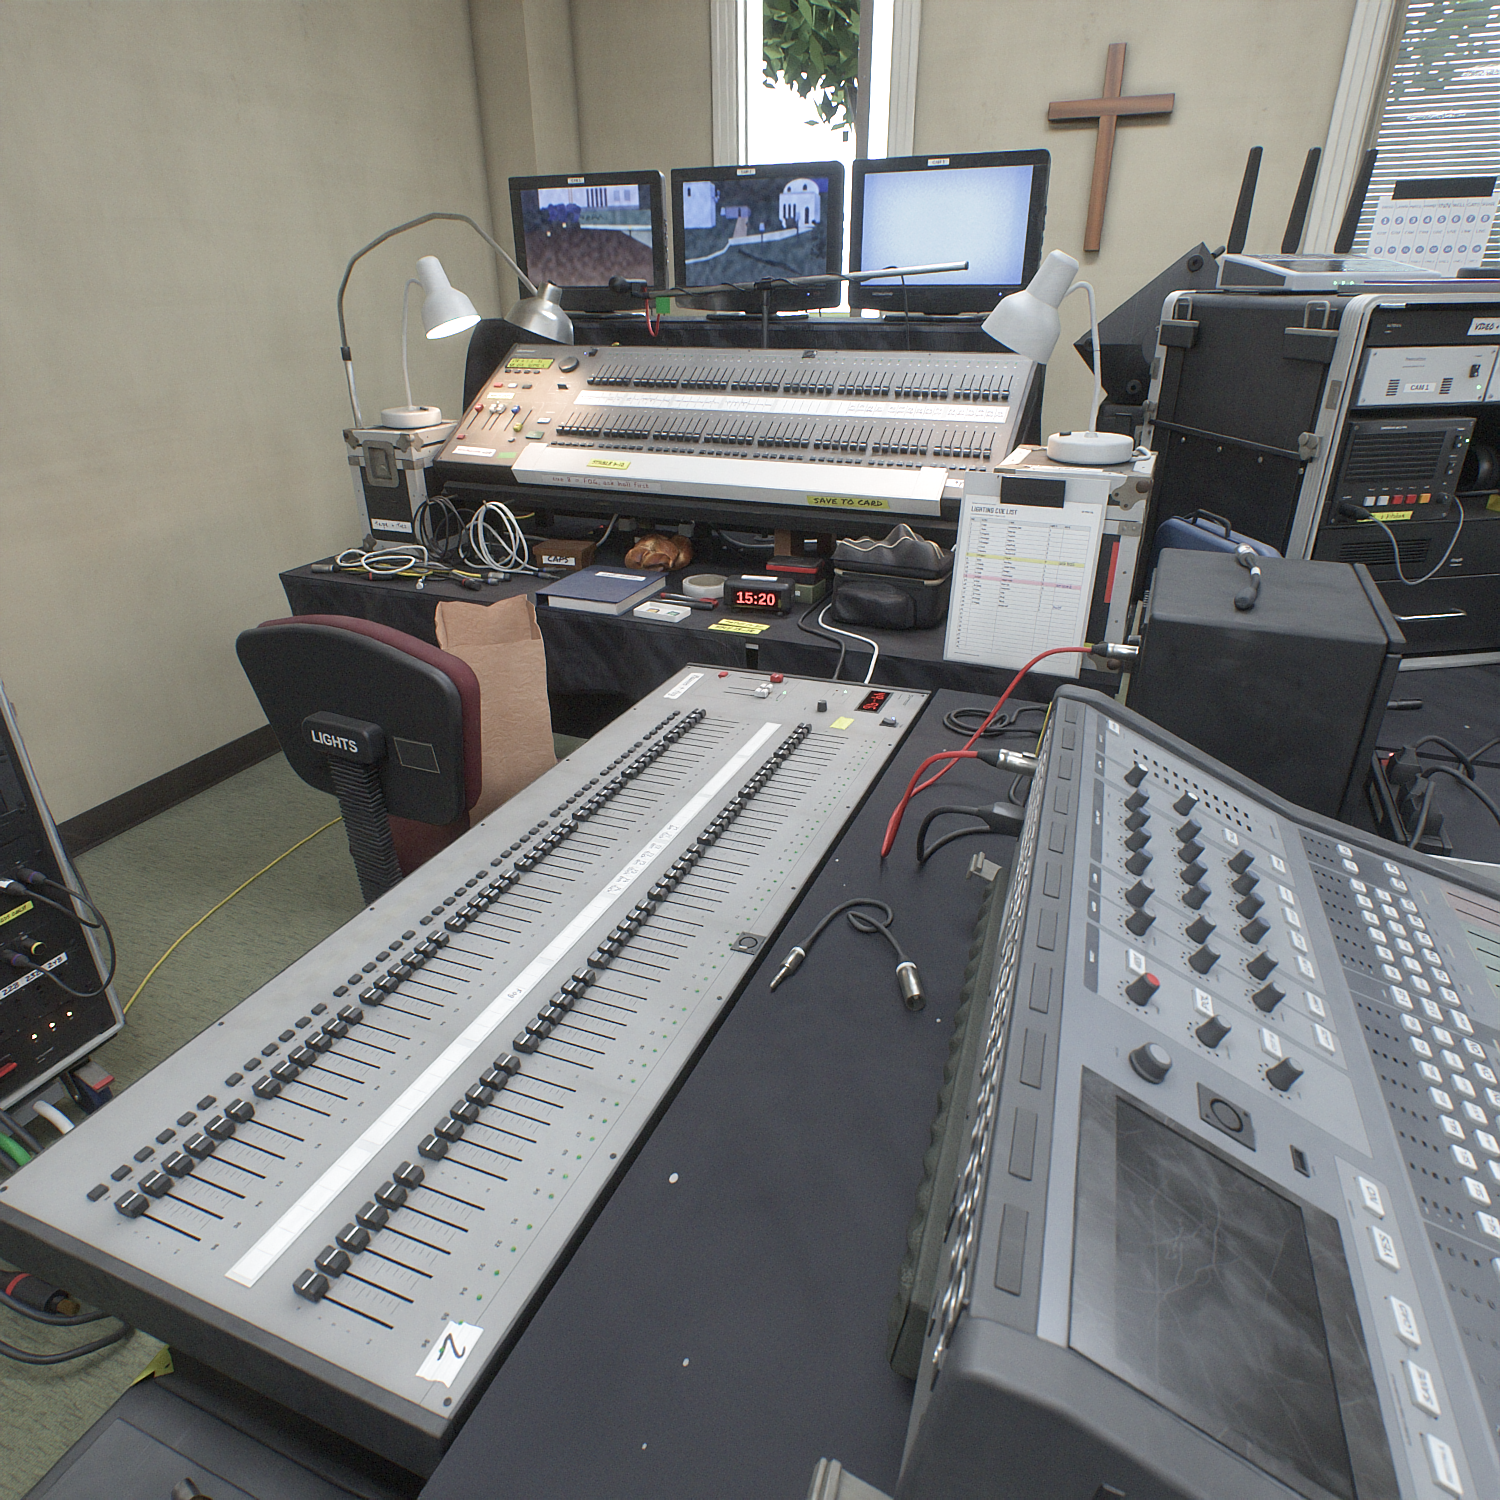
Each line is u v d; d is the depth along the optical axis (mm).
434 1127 764
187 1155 746
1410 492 1524
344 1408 599
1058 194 3137
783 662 1821
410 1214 705
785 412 2082
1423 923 780
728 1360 607
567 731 3098
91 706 2525
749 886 1079
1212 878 722
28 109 2172
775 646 1815
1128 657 1199
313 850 2566
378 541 2411
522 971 956
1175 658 1085
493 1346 614
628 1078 821
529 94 3375
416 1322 631
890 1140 761
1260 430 1585
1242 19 2792
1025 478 1552
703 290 2301
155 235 2478
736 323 2420
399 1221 700
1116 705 897
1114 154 3037
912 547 1788
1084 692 900
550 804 1269
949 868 1109
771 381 2155
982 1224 401
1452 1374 434
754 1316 633
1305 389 1475
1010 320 1578
